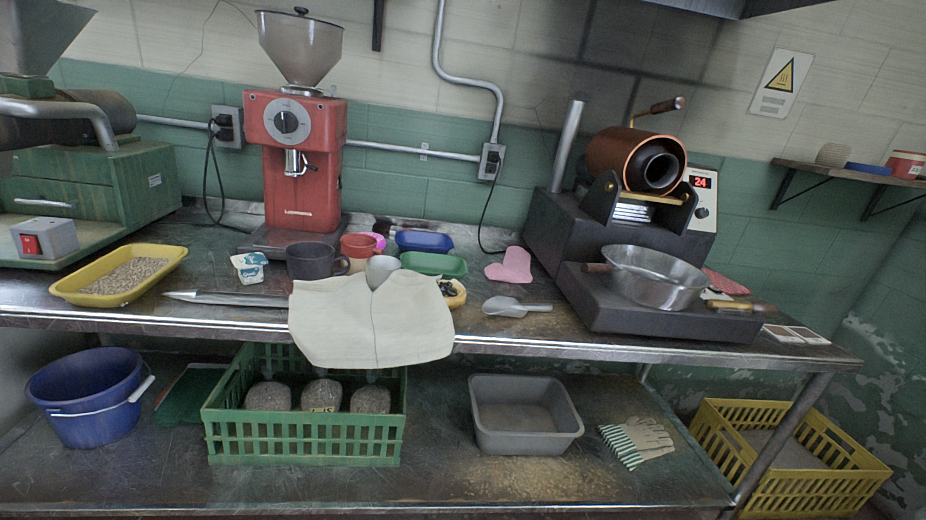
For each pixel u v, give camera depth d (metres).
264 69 1.061
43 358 1.170
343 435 1.011
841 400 1.650
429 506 0.993
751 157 1.313
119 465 0.974
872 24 1.170
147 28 0.996
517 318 0.849
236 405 1.142
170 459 1.007
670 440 1.289
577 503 1.060
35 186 0.863
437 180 1.238
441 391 1.379
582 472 1.154
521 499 1.046
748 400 1.590
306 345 0.706
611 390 1.520
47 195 0.873
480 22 1.065
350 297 0.770
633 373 1.682
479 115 1.167
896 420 1.468
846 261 1.540
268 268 0.893
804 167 1.208
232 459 1.006
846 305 1.639
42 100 0.784
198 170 1.154
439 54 1.088
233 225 1.093
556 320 0.866
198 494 0.937
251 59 1.048
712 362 0.851
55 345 1.208
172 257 0.849
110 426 1.002
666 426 1.382
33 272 0.743
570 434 1.129
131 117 0.997
